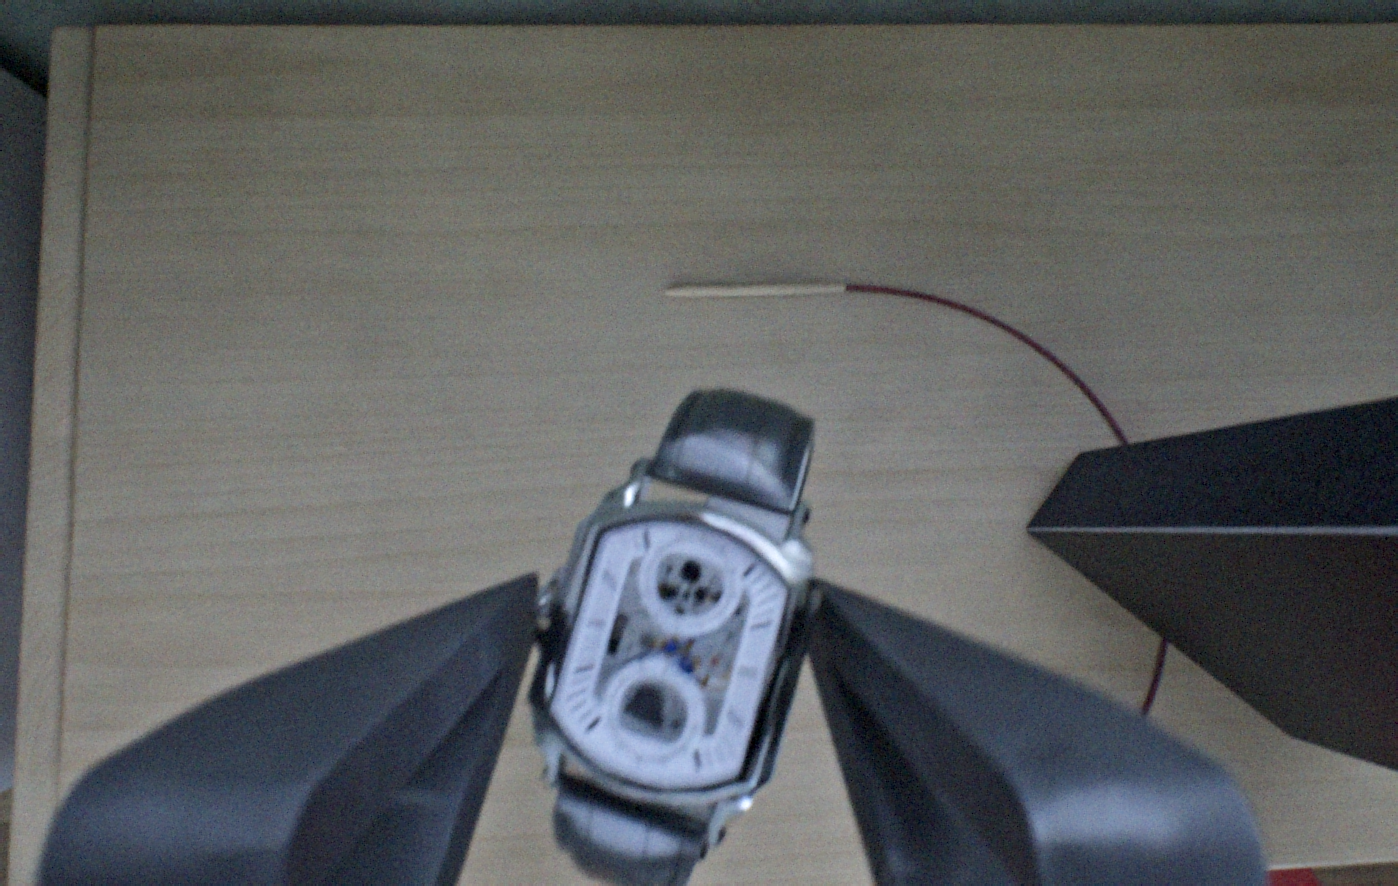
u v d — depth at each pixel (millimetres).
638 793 120
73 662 290
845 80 333
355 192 316
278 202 314
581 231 319
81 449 299
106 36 317
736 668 124
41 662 290
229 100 317
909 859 102
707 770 123
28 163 358
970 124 334
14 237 349
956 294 325
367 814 79
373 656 97
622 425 311
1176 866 67
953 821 106
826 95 332
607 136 324
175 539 297
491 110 323
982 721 81
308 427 305
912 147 331
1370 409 187
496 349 312
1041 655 310
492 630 116
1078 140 336
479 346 312
